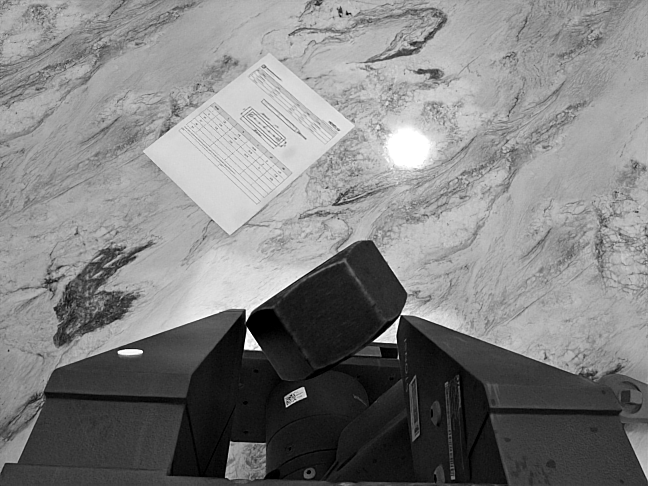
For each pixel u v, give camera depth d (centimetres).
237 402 31.4
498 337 47.9
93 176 50.7
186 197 50.6
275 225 50.2
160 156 51.8
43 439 8.8
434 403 13.2
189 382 9.6
